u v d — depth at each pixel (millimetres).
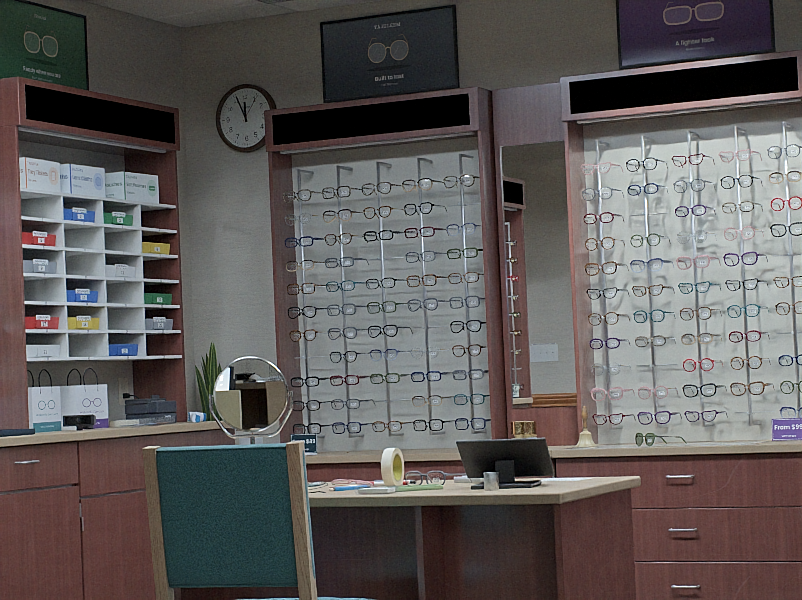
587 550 5249
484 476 5259
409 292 8294
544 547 5242
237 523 4817
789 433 7351
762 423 7628
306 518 4760
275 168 8413
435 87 8275
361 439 8381
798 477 7111
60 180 7569
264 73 8654
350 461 7870
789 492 7124
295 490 4754
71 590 6963
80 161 8005
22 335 7171
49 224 7471
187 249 8785
